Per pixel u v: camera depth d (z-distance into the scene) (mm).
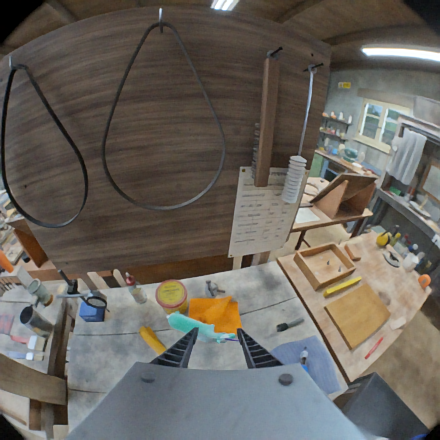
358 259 762
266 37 211
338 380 322
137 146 295
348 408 268
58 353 371
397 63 989
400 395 551
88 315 402
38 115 174
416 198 1411
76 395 234
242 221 486
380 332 454
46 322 354
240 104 297
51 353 311
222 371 61
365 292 596
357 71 1717
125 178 325
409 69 895
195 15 162
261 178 360
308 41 220
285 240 595
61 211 309
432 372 548
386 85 1377
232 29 193
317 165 2782
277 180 433
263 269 669
